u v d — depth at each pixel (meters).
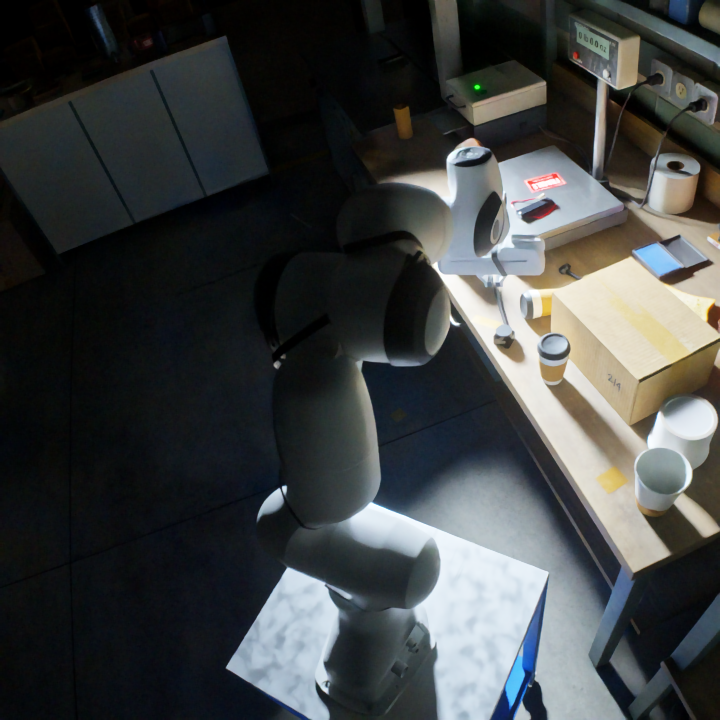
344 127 2.610
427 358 0.623
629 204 1.583
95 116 3.007
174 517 2.247
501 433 2.208
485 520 2.002
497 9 2.331
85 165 3.163
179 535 2.192
